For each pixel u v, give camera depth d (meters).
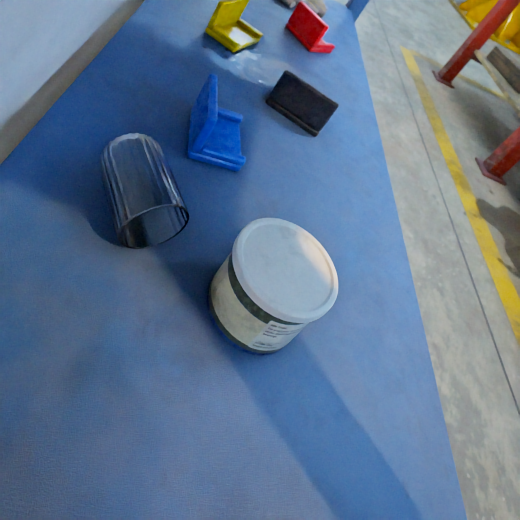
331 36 1.157
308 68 0.949
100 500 0.298
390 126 1.664
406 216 1.273
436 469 0.413
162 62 0.724
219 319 0.417
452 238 1.290
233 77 0.786
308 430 0.390
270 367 0.418
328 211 0.624
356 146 0.792
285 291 0.396
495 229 1.434
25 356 0.340
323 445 0.386
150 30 0.783
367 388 0.445
